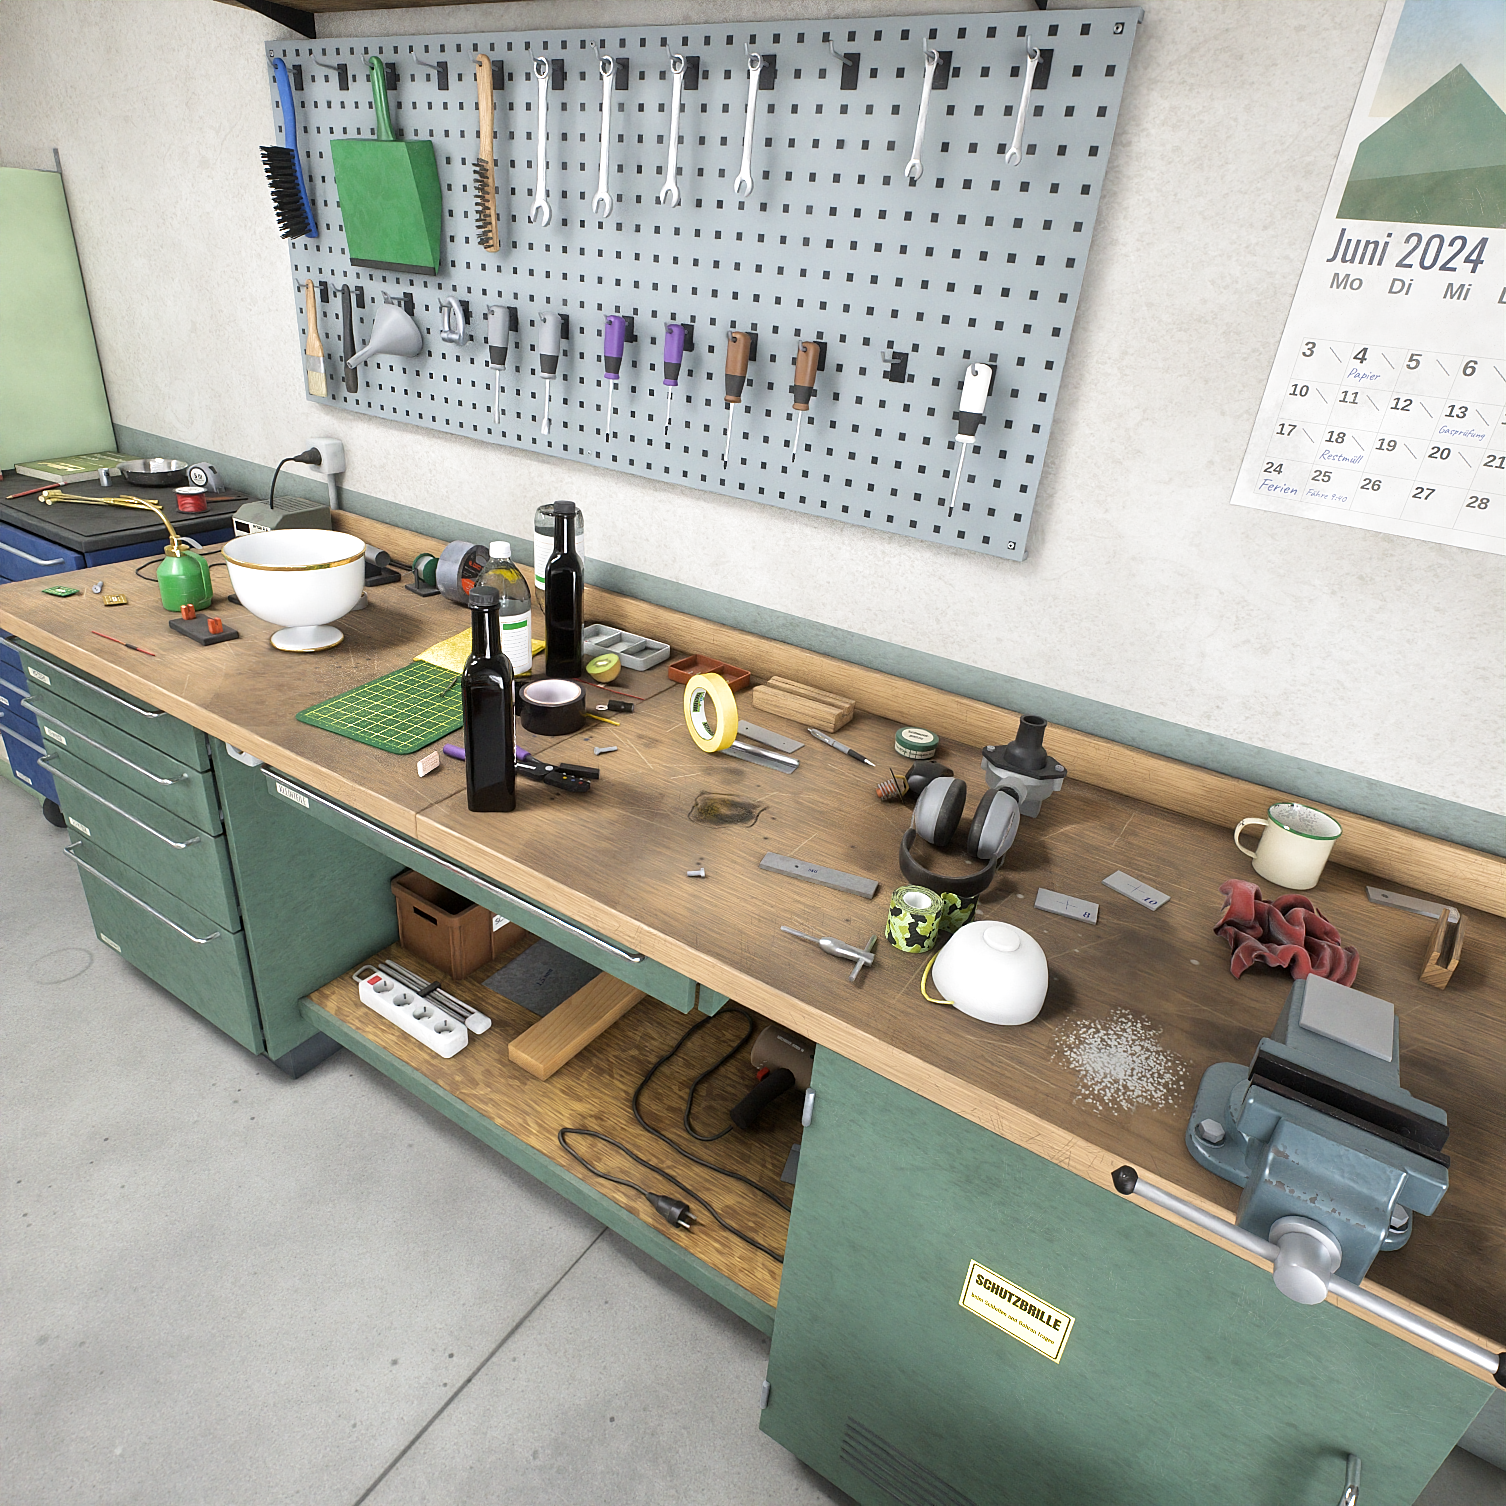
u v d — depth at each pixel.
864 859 1.208
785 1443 1.336
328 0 1.640
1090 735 1.425
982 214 1.251
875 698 1.585
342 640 1.688
